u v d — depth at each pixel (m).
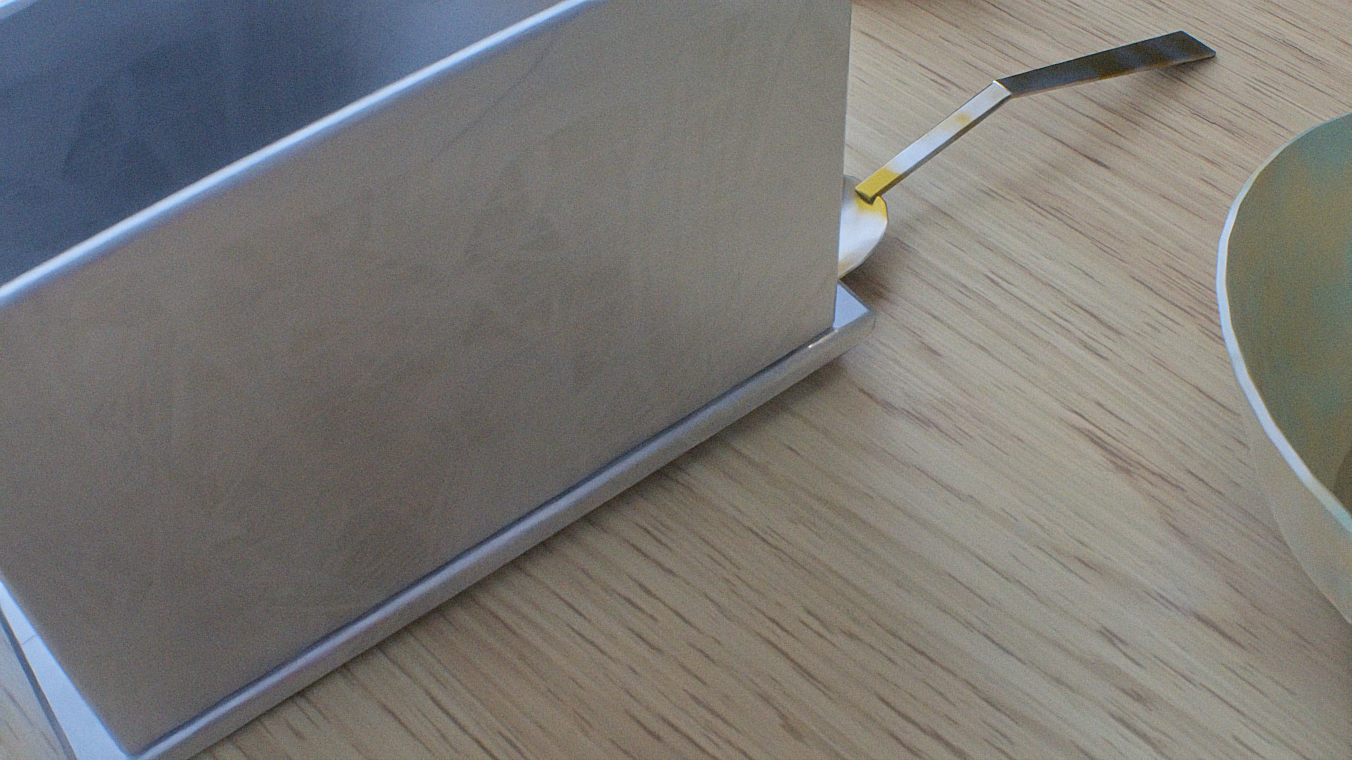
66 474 0.219
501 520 0.298
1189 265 0.364
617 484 0.311
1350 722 0.276
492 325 0.260
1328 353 0.314
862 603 0.301
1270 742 0.275
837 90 0.277
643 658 0.294
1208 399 0.334
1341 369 0.315
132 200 0.278
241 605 0.264
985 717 0.282
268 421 0.240
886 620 0.298
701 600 0.303
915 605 0.300
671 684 0.290
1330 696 0.281
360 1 0.282
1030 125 0.402
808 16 0.259
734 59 0.255
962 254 0.368
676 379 0.305
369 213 0.226
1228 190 0.382
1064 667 0.289
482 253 0.247
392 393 0.254
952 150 0.396
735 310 0.302
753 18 0.251
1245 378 0.252
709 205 0.276
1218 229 0.372
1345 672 0.284
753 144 0.272
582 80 0.236
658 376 0.300
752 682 0.290
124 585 0.242
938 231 0.374
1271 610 0.295
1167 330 0.349
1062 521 0.313
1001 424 0.331
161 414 0.224
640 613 0.301
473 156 0.232
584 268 0.265
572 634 0.299
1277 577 0.300
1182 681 0.285
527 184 0.243
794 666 0.292
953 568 0.306
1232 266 0.272
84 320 0.204
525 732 0.284
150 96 0.266
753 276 0.299
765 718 0.284
